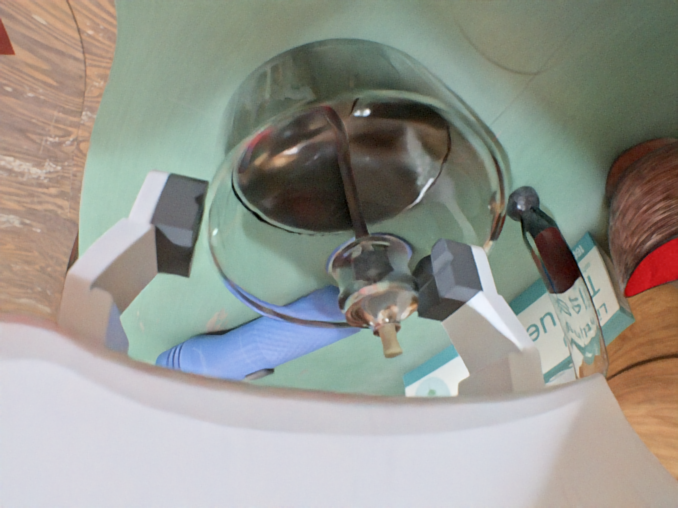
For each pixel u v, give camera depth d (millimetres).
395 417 51
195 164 128
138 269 67
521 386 72
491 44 99
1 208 942
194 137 118
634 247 121
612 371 347
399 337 273
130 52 78
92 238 143
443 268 92
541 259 143
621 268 140
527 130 134
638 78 108
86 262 52
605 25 90
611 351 361
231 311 210
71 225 1126
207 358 201
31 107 705
